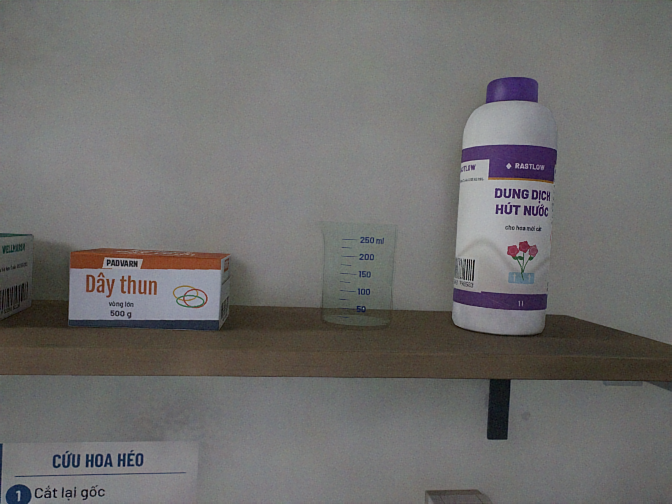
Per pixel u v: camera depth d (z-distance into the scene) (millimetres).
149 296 455
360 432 646
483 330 510
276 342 429
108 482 601
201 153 604
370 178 634
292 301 627
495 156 501
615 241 683
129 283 453
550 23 657
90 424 601
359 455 647
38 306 540
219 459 623
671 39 681
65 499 596
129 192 595
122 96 590
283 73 614
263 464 631
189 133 602
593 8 664
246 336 446
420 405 655
